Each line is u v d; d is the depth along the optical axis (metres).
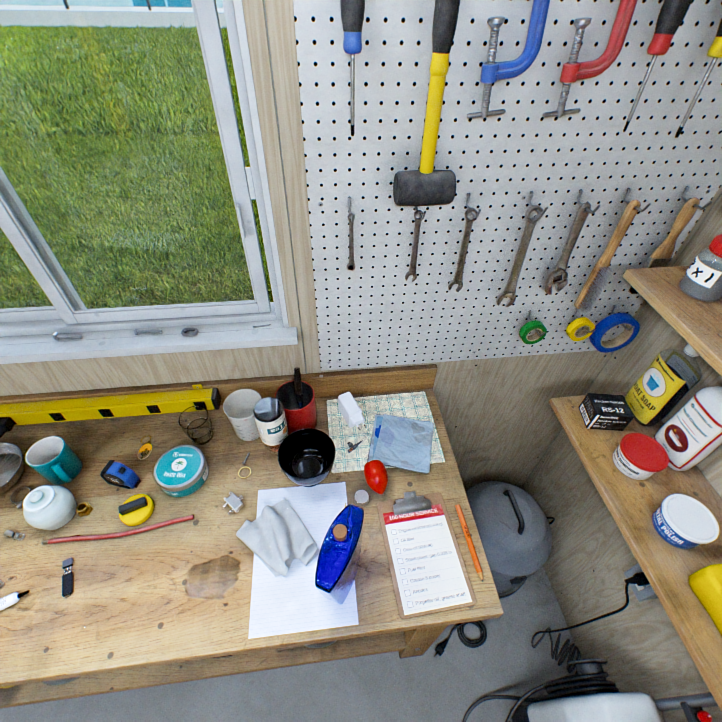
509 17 0.576
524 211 0.802
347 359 1.051
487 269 0.894
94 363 0.988
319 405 1.139
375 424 1.086
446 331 1.020
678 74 0.656
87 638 0.749
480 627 1.523
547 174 0.752
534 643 1.504
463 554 0.867
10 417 1.005
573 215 0.821
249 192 0.776
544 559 1.378
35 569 0.829
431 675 1.431
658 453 0.907
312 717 1.347
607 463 0.951
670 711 1.083
